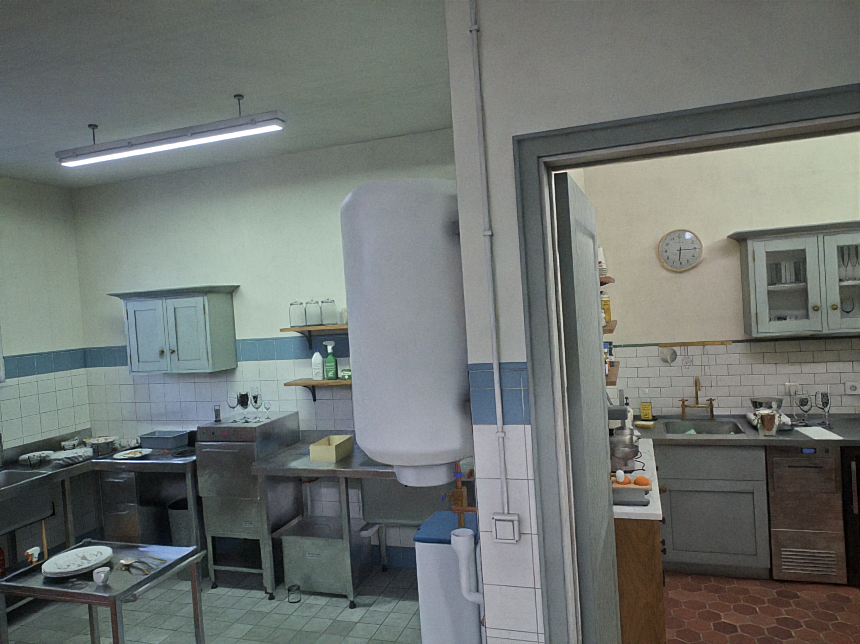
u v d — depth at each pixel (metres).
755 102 1.432
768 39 1.436
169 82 2.957
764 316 3.902
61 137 3.696
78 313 5.095
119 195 4.942
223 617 3.761
